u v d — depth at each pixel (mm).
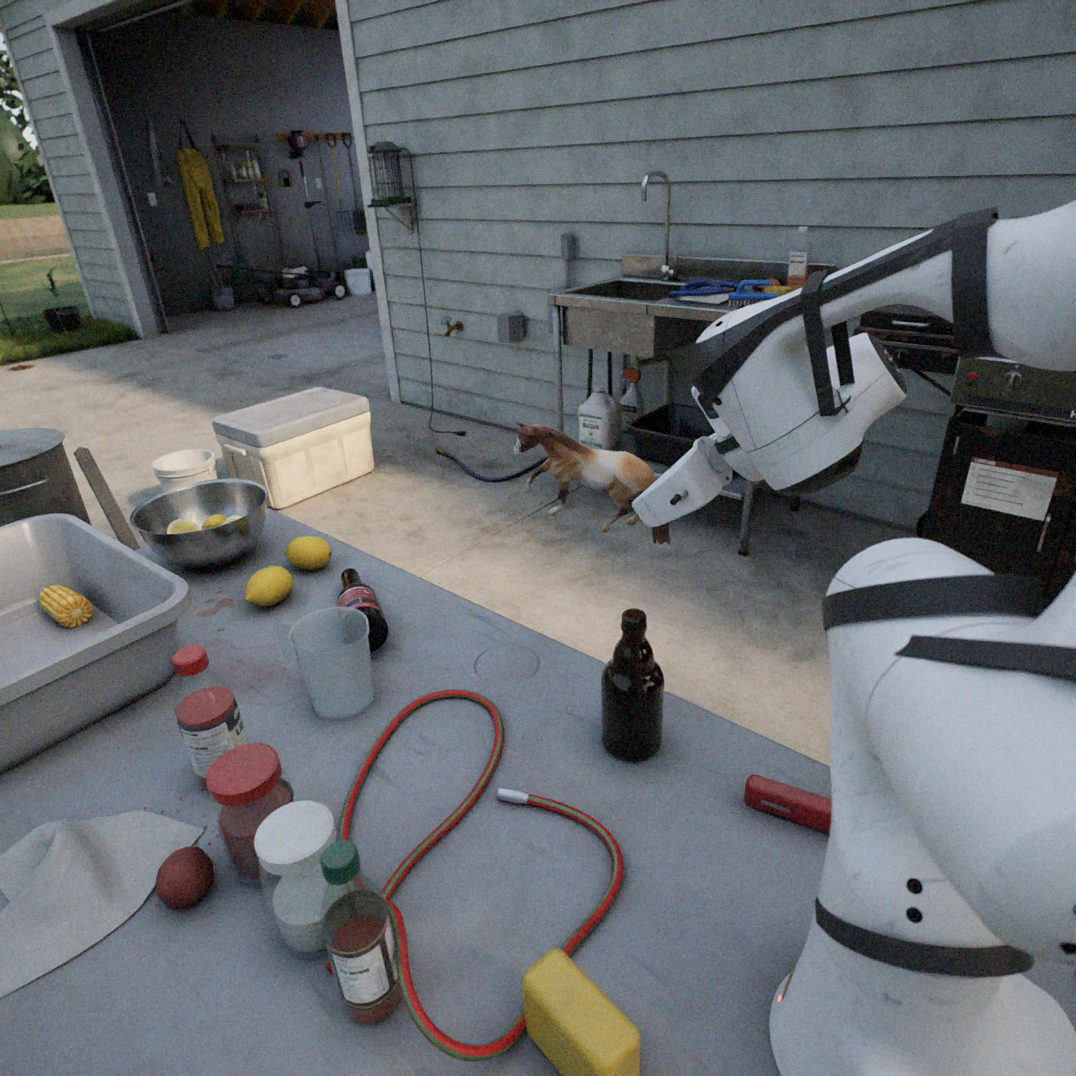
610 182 3048
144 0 4987
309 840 584
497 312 3745
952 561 416
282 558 1268
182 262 7749
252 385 5131
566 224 3279
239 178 7873
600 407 2960
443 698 918
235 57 7604
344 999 561
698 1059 540
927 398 2566
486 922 645
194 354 6100
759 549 2724
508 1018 572
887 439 2708
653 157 2890
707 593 2467
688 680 2065
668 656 2167
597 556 2728
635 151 2932
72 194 6612
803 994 507
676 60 2692
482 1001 584
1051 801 281
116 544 1055
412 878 688
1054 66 2032
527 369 3761
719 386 636
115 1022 582
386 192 3738
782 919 636
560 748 831
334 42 8368
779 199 2640
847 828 436
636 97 2847
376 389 4905
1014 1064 443
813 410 621
